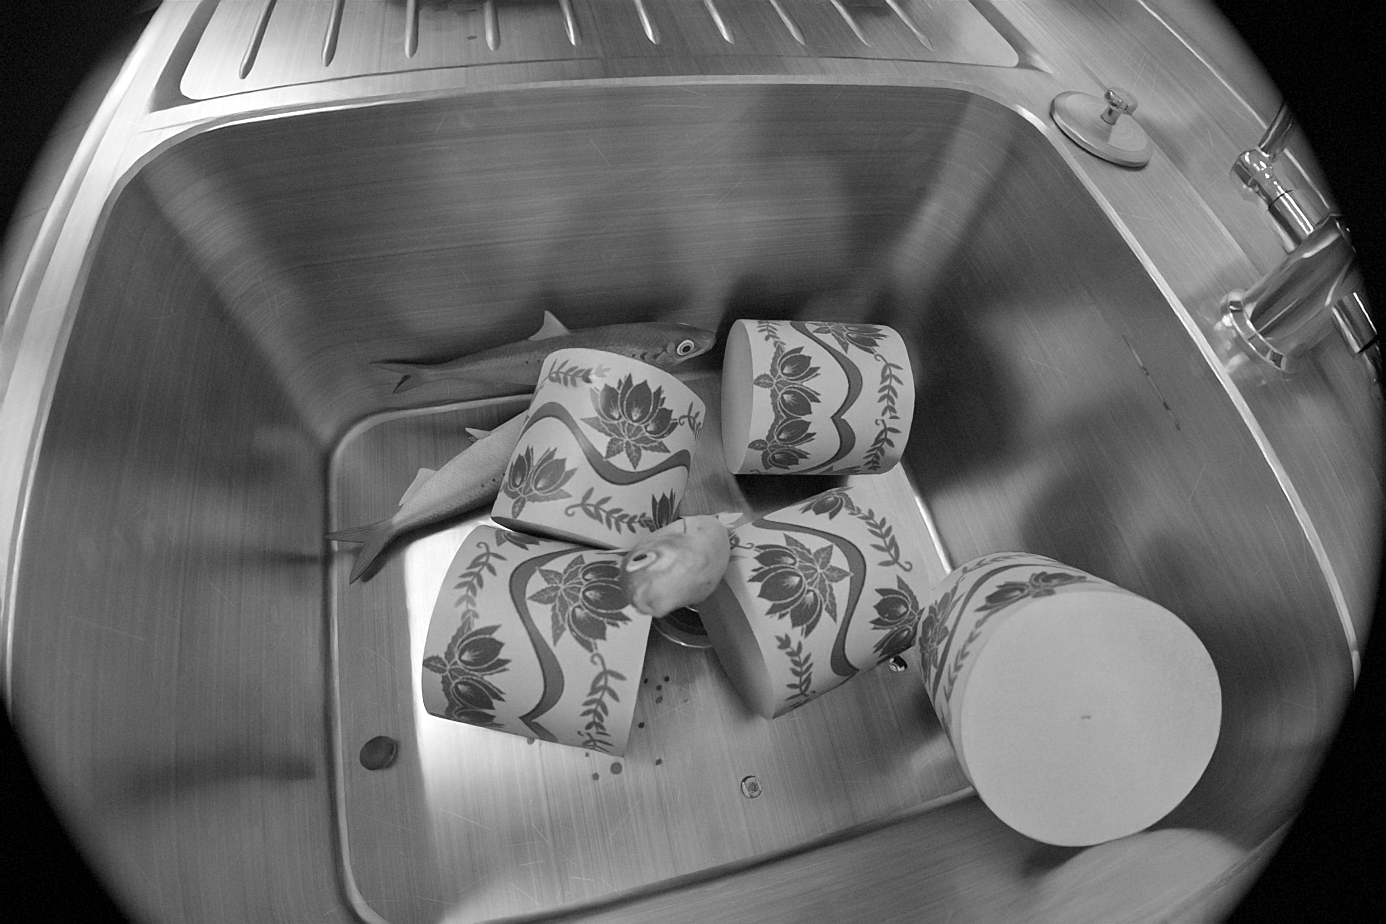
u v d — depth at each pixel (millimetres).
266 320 356
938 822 356
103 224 229
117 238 238
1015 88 344
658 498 366
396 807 360
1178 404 279
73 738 172
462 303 403
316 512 419
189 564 265
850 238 432
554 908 344
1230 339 266
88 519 204
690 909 306
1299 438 243
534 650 308
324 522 430
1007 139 350
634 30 334
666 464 370
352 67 296
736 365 448
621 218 374
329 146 289
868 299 489
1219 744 258
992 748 246
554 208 356
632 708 309
